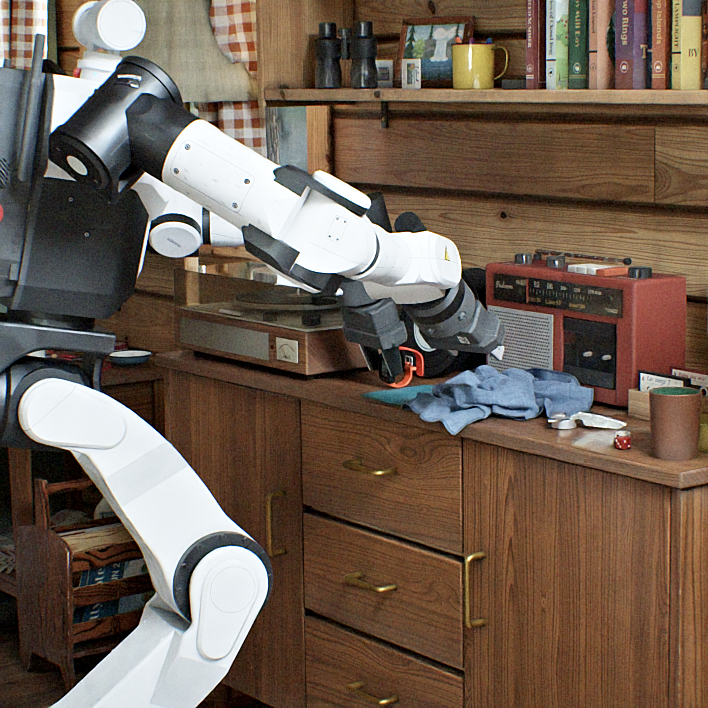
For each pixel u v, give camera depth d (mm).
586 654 2480
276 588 3085
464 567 2613
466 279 2984
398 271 2275
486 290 2930
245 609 2492
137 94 2172
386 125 3411
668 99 2553
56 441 2366
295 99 3277
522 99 2794
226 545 2498
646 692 2394
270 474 3064
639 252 2925
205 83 3361
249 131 3437
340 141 3540
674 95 2543
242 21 3411
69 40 4372
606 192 2971
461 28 3133
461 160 3256
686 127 2817
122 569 3760
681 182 2837
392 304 2845
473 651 2676
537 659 2562
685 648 2344
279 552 3037
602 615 2446
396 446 2775
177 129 2148
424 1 3292
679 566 2322
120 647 2570
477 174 3224
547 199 3111
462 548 2676
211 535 2497
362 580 2882
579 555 2470
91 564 3680
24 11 4091
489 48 2986
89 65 2381
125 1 2355
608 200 2972
